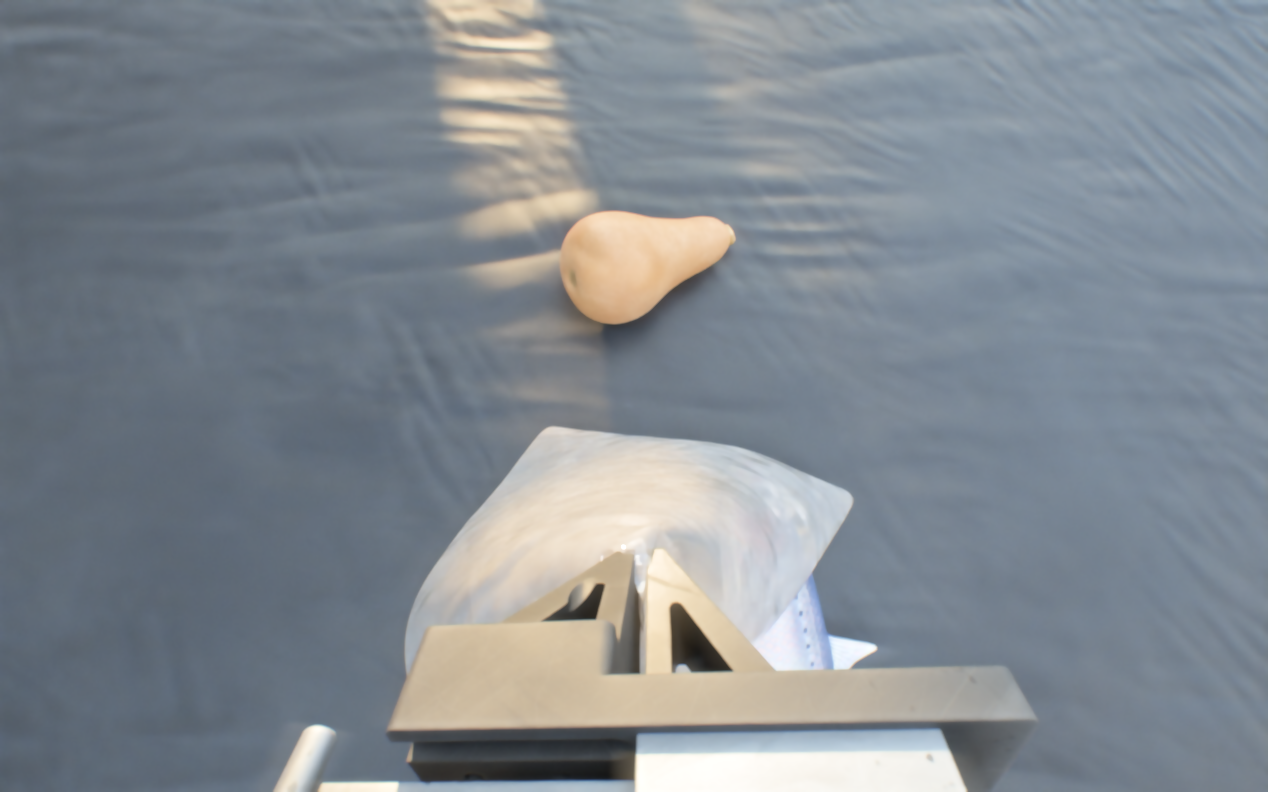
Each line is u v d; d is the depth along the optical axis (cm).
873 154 39.7
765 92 41.1
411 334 34.1
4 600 28.6
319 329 33.9
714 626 10.9
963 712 6.7
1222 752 28.7
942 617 30.2
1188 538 32.1
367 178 37.4
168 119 38.2
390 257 35.6
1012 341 35.5
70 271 34.5
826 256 36.9
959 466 32.9
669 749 7.0
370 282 35.0
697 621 11.0
